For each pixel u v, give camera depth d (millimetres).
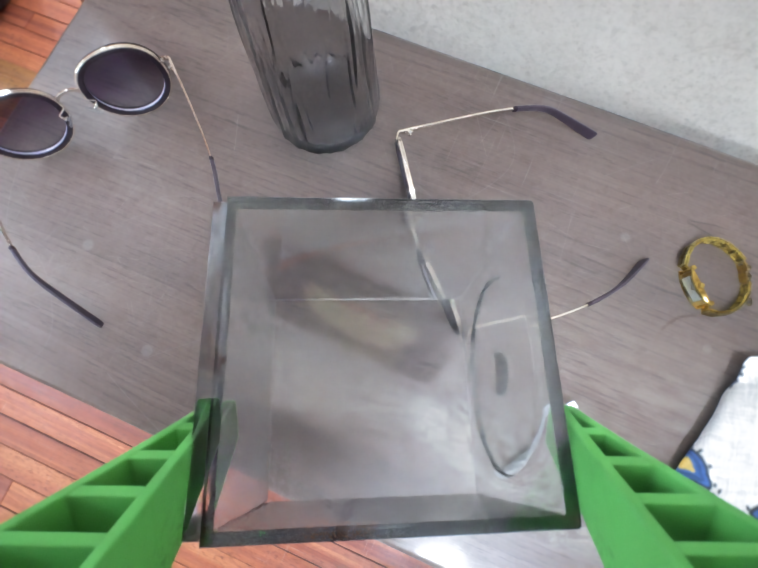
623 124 349
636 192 338
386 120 354
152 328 325
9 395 1114
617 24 308
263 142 352
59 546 69
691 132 368
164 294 330
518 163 345
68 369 321
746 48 289
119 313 328
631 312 321
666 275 325
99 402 316
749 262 326
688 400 308
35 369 321
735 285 323
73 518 82
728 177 339
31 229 342
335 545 1033
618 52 328
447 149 348
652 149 345
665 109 357
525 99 355
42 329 327
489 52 376
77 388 318
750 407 291
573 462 103
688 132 369
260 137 353
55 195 347
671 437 304
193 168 349
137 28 375
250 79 364
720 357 313
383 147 350
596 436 101
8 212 345
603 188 339
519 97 356
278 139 353
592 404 309
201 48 370
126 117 359
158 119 358
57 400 1109
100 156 353
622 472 91
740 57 295
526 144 348
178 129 356
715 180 339
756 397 292
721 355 314
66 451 1085
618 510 83
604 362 314
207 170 349
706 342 316
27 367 321
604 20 310
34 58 1301
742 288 320
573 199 338
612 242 331
